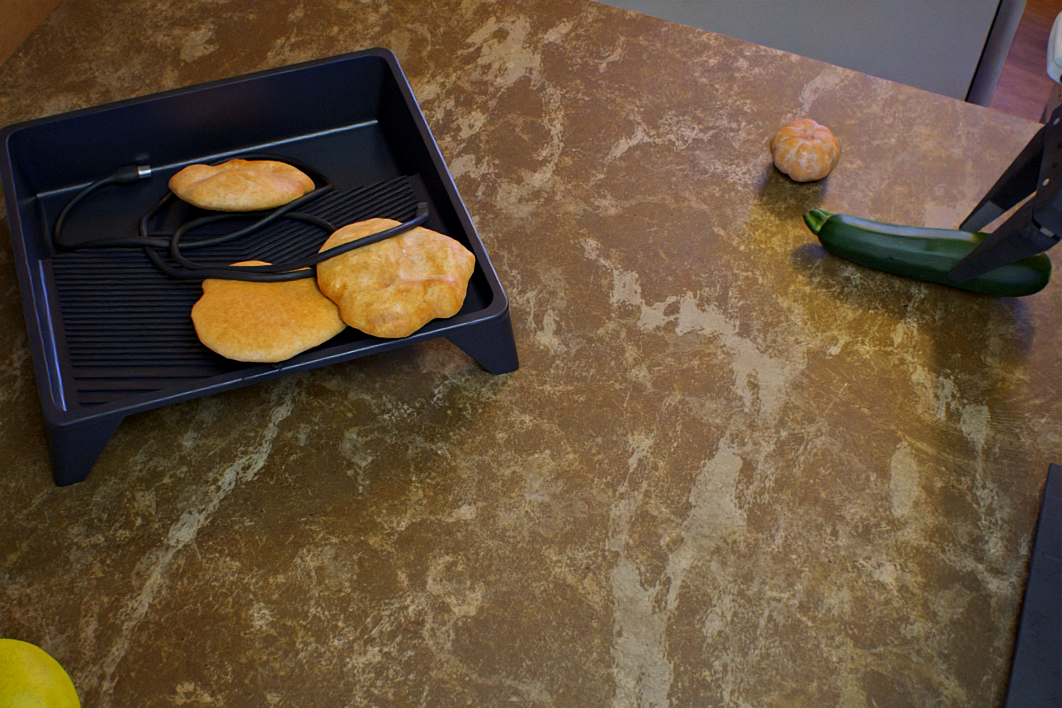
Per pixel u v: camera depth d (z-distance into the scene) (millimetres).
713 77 1326
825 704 939
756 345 1128
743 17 1889
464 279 1054
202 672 937
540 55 1336
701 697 939
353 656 949
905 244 1151
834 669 955
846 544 1017
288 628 960
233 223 1139
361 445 1055
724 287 1164
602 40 1353
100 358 1035
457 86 1305
